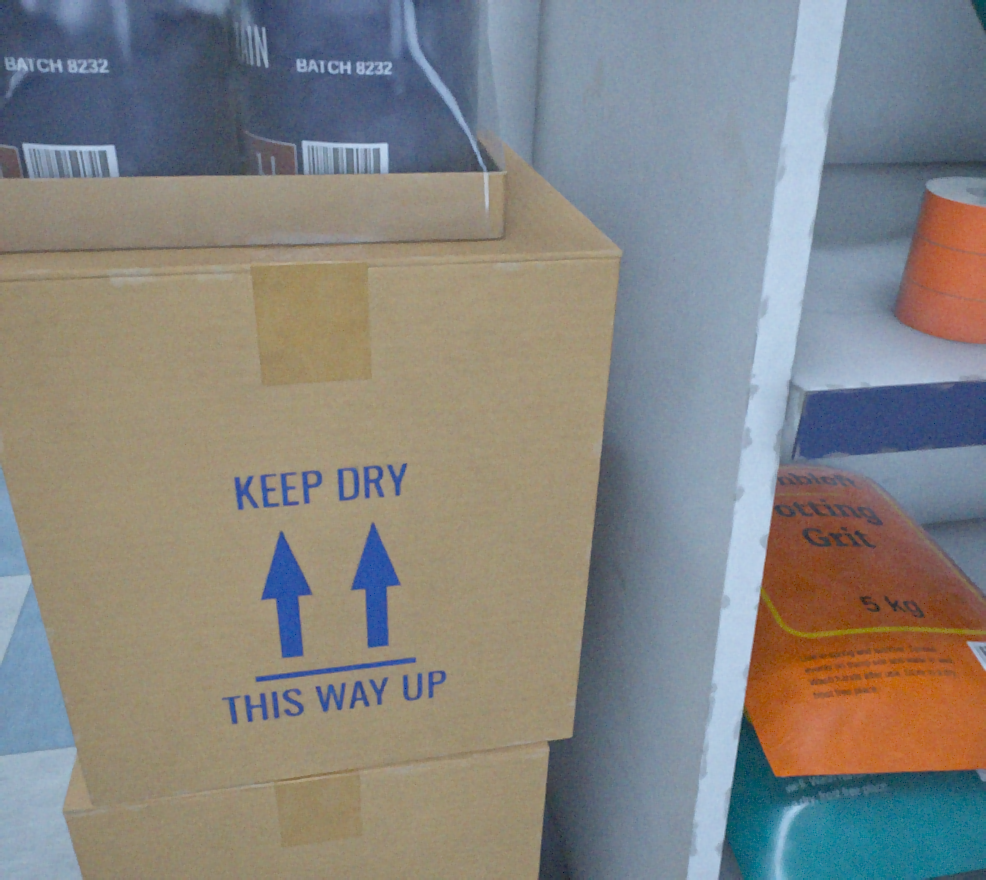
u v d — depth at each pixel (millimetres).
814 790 618
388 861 570
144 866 531
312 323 393
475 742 539
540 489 461
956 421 428
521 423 440
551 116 692
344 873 567
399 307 399
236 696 483
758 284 398
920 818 618
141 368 387
